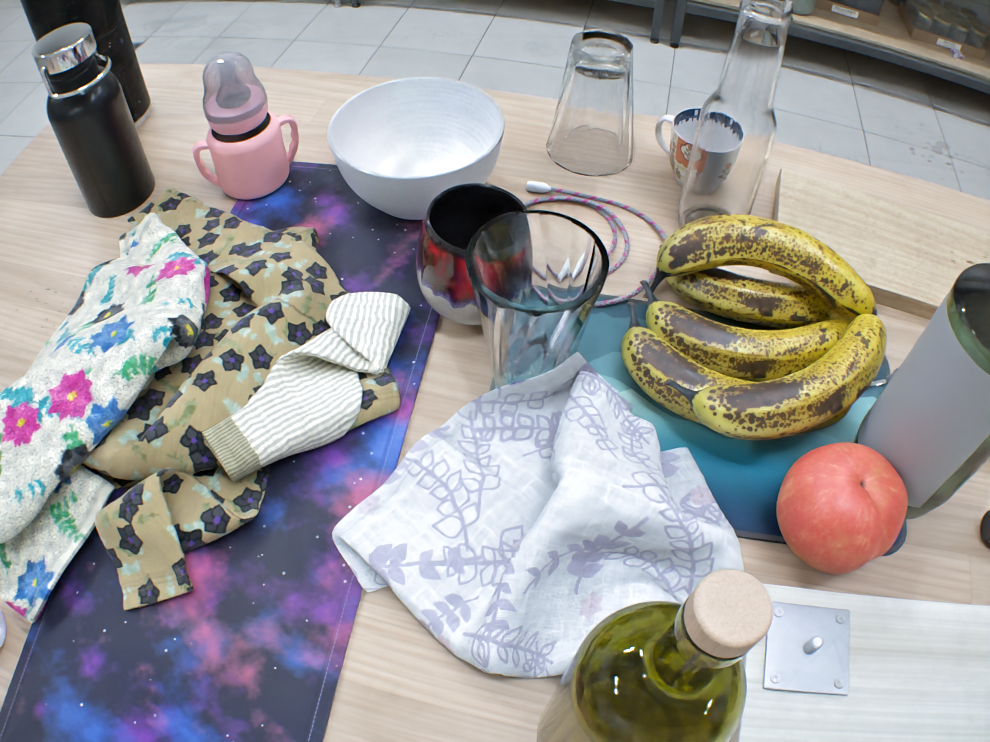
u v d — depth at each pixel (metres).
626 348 0.523
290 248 0.594
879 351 0.476
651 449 0.485
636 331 0.526
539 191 0.659
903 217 0.631
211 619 0.431
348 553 0.458
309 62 2.361
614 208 0.652
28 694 0.392
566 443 0.456
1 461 0.435
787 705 0.387
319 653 0.422
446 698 0.410
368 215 0.641
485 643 0.406
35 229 0.647
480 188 0.533
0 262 0.622
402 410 0.523
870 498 0.401
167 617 0.430
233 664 0.415
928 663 0.395
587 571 0.444
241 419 0.478
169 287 0.528
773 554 0.462
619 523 0.420
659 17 2.355
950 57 2.181
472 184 0.531
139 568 0.440
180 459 0.468
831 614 0.416
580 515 0.419
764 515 0.475
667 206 0.656
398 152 0.673
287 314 0.540
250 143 0.607
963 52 2.205
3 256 0.626
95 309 0.557
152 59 2.437
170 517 0.439
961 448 0.385
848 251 0.601
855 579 0.449
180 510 0.460
